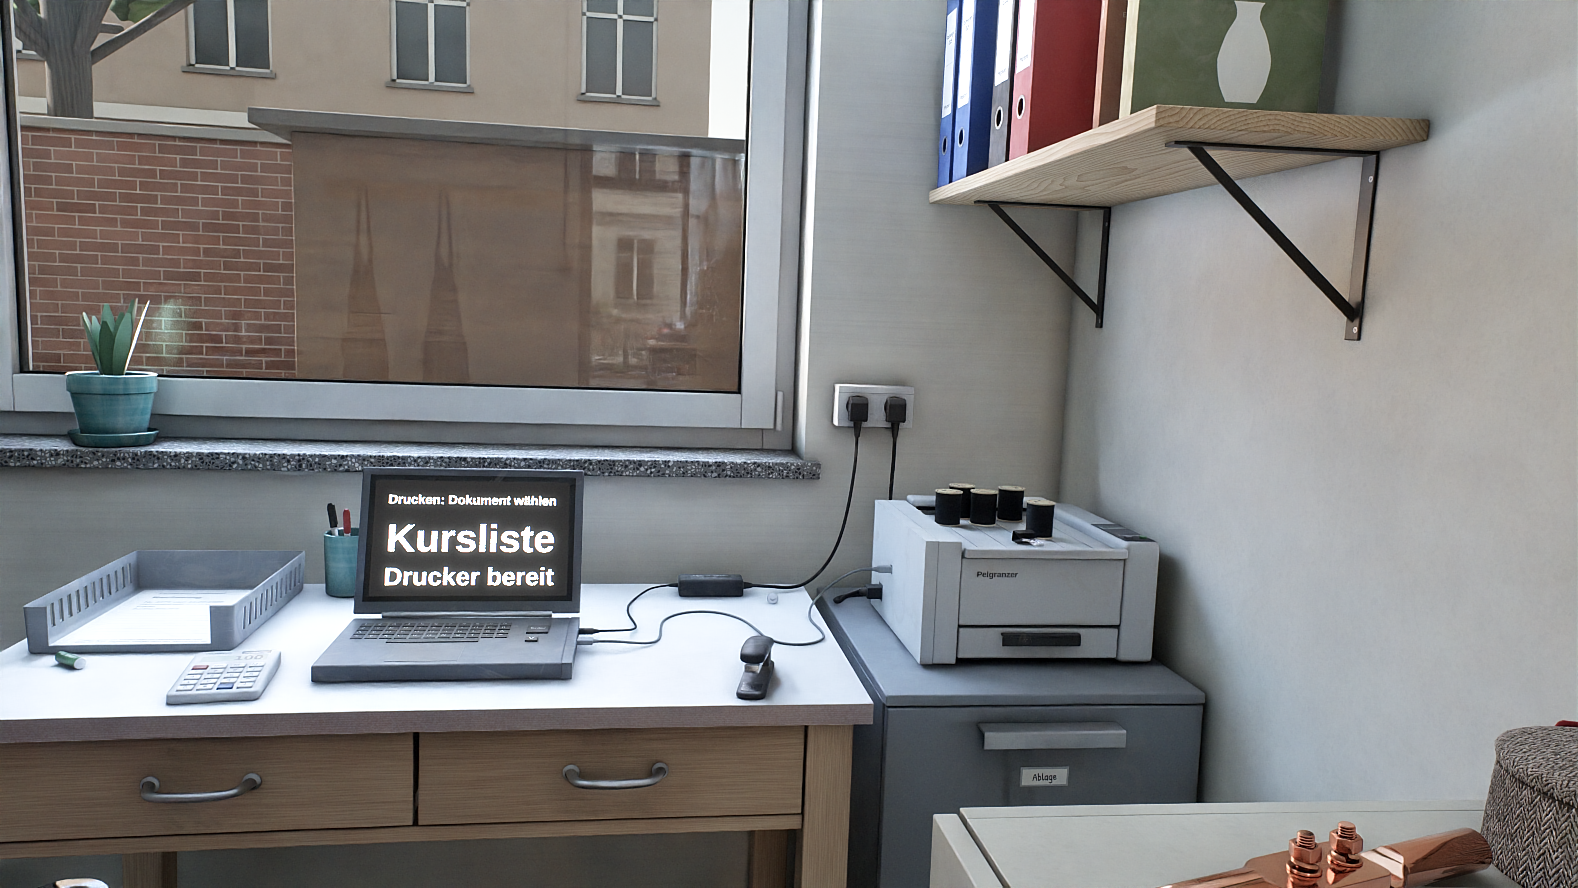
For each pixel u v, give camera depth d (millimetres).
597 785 1386
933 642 1673
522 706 1387
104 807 1351
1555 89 1051
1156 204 1823
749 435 2259
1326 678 1361
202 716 1330
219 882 2072
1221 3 1330
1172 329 1759
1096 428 2035
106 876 2043
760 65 2154
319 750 1378
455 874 2131
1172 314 1760
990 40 1824
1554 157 1049
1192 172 1511
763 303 2209
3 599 1964
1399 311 1247
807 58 2191
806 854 1477
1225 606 1589
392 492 1690
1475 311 1138
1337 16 1372
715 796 1454
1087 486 2069
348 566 1843
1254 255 1535
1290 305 1449
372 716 1357
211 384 2088
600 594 1929
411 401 2140
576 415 2185
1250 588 1527
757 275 2201
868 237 2094
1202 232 1675
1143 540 1714
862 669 1712
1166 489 1767
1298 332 1431
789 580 2152
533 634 1603
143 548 1984
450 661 1472
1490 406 1115
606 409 2192
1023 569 1678
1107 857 756
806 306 2137
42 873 2028
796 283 2235
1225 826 811
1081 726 1580
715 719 1417
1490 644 1110
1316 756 1379
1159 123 1167
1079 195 1833
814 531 2147
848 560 2163
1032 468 2192
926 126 2084
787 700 1442
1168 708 1611
